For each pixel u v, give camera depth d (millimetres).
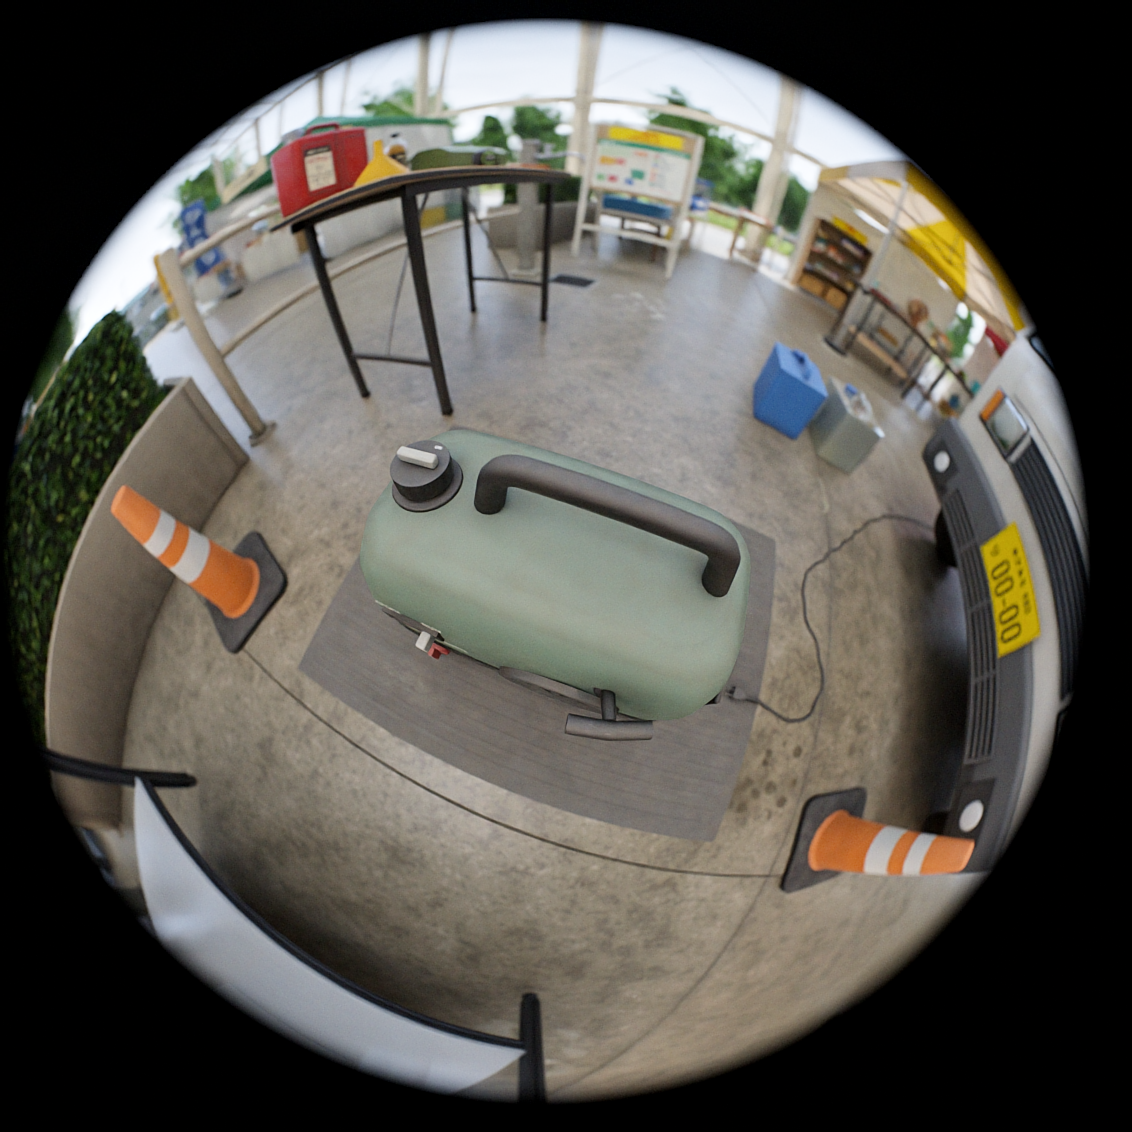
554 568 321
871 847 252
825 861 343
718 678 296
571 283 1493
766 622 668
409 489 319
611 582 317
